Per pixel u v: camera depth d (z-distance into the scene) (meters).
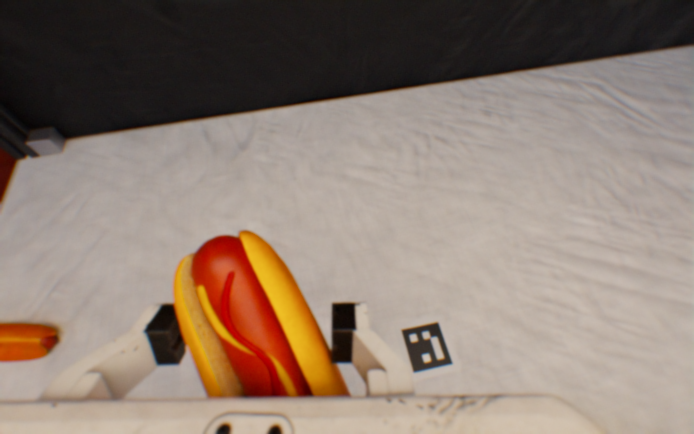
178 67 0.575
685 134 0.660
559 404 0.083
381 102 0.703
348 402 0.083
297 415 0.080
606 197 0.574
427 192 0.576
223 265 0.114
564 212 0.556
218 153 0.620
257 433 0.076
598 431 0.077
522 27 0.674
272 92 0.660
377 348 0.108
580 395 0.409
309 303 0.468
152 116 0.643
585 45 0.749
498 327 0.452
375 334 0.114
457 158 0.619
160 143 0.633
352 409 0.081
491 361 0.429
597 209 0.560
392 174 0.597
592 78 0.756
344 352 0.121
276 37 0.571
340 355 0.122
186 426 0.077
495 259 0.508
